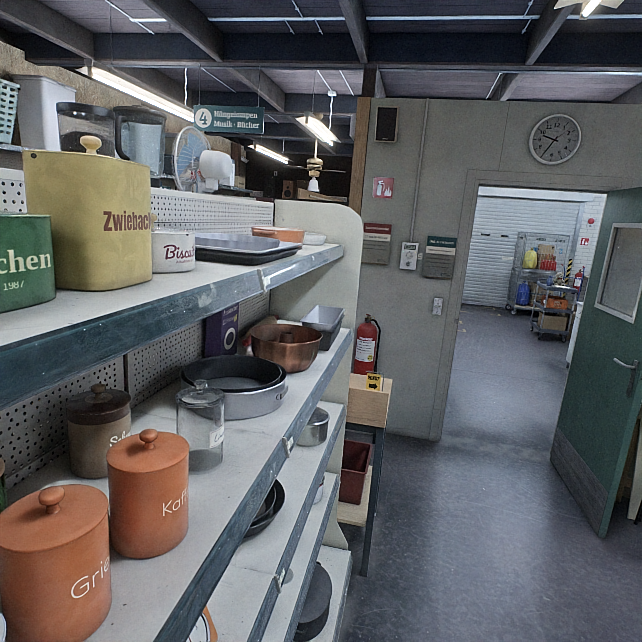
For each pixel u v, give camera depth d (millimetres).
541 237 9489
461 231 3257
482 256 9813
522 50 3090
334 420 1811
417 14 2916
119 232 557
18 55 3797
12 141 3838
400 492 2933
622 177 2979
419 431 3671
